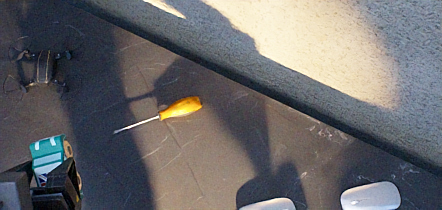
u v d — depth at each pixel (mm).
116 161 1083
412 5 847
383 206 1025
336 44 1038
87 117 1120
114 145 1096
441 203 1048
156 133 1106
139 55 1177
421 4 835
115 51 1181
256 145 1095
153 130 1109
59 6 1227
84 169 1077
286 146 1094
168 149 1093
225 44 1259
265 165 1079
